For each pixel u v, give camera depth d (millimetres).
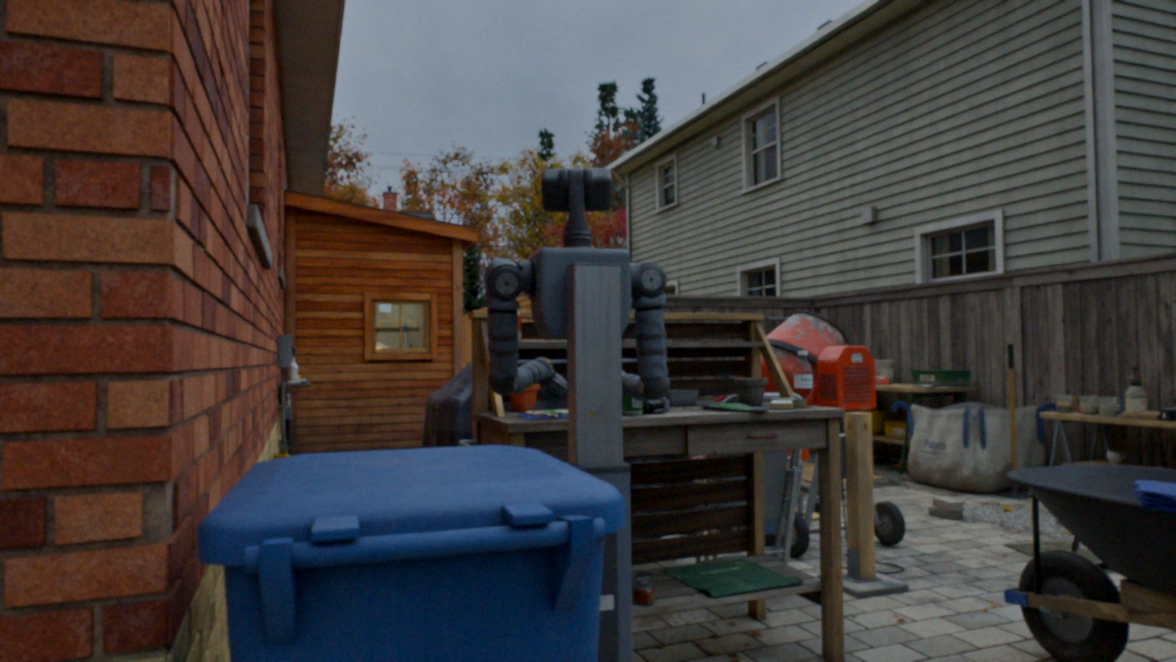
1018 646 2833
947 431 6065
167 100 1057
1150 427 5475
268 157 3921
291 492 938
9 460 978
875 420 7458
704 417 2512
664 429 2512
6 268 987
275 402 4867
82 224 1015
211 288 1499
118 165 1033
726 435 2573
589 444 1708
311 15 4822
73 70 1017
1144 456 5514
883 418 7485
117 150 1033
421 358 7302
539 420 2361
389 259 7258
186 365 1176
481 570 946
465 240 7891
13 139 991
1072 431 6030
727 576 2838
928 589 3531
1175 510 1942
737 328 3201
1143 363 5521
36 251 996
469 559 941
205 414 1455
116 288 1026
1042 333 6276
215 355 1564
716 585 2668
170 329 1053
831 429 2711
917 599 3393
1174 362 5323
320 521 851
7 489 978
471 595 943
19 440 988
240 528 847
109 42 1034
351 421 7085
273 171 4536
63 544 1001
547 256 1794
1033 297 6353
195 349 1281
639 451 2478
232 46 1945
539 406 3776
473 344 2802
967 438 5902
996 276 6657
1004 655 2754
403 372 7268
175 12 1104
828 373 4164
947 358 7202
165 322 1052
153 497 1039
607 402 1723
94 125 1024
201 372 1403
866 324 8241
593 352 1718
